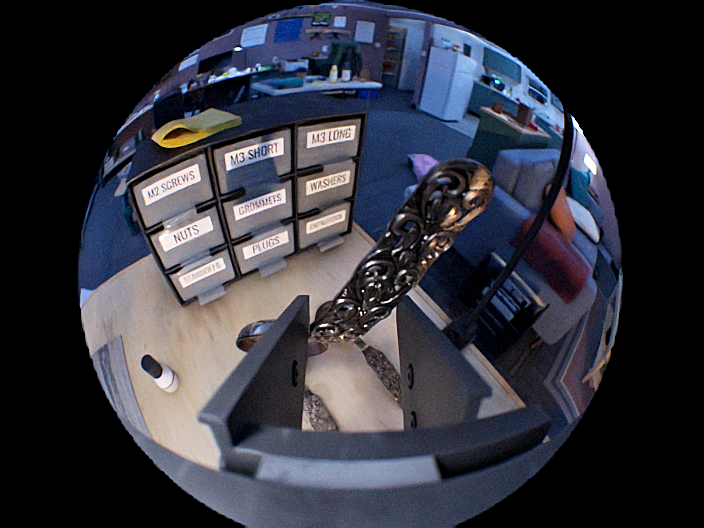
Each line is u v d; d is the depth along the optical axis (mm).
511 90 3745
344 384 298
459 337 322
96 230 1571
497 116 1329
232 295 358
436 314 371
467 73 3131
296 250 410
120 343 270
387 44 4588
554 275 991
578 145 1906
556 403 1050
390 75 5300
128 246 1491
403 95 4844
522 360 1249
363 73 4089
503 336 1166
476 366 322
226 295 356
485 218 1253
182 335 307
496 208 1172
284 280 383
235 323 331
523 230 1061
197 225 271
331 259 417
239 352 307
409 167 2430
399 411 281
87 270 1272
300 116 264
